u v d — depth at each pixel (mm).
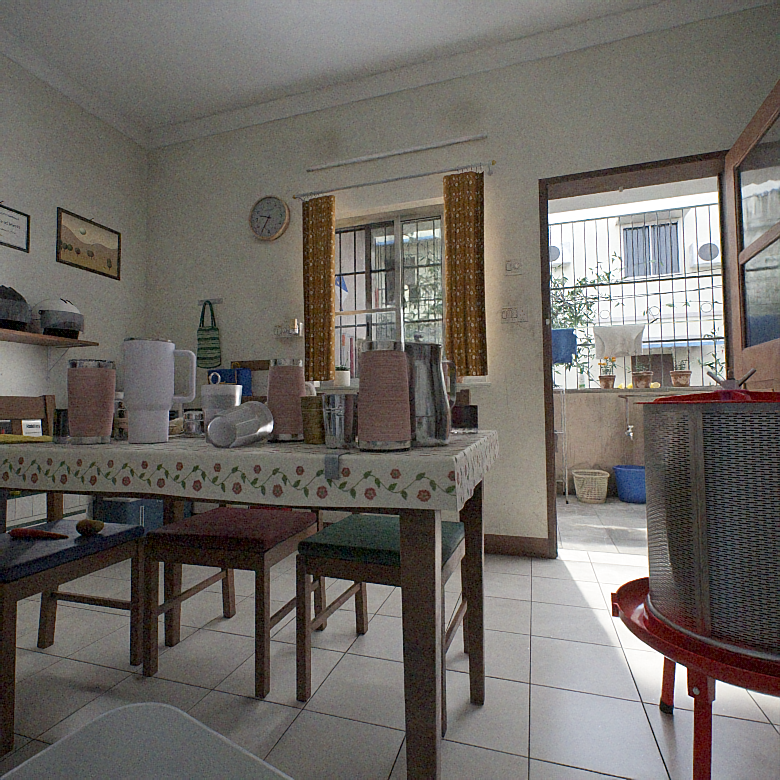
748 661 837
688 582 924
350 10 2345
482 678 1259
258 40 2529
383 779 1009
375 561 1213
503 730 1158
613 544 2697
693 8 2314
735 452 866
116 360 3139
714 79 2305
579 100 2501
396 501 647
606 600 1923
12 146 2538
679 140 2343
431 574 668
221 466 741
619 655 1499
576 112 2503
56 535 1357
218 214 3216
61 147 2805
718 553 881
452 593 2013
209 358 3152
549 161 2537
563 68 2534
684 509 932
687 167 2366
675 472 951
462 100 2704
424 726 665
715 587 883
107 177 3106
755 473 885
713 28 2316
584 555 2504
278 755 1082
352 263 2992
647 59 2404
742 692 1299
